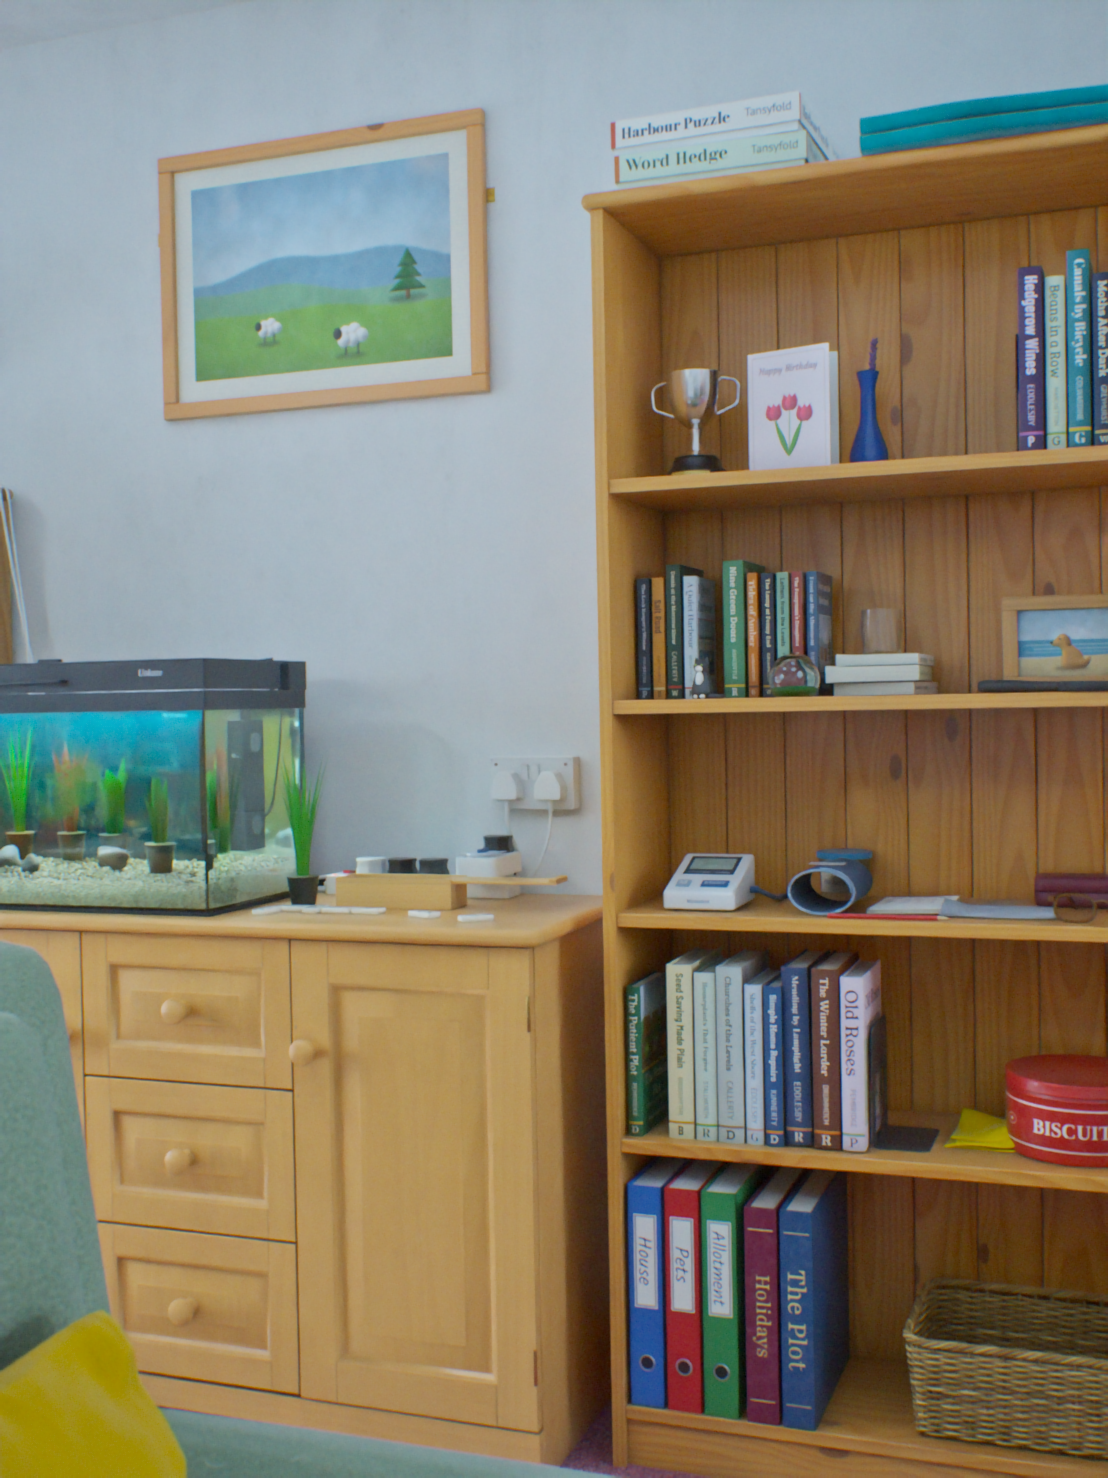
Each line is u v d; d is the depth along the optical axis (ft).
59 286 9.617
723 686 8.159
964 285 7.703
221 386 9.211
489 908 7.970
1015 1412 6.953
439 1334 7.432
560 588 8.561
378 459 8.913
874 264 7.842
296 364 9.038
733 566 7.570
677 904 7.475
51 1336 3.048
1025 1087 7.022
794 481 7.121
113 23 9.380
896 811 7.872
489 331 8.665
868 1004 7.282
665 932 8.186
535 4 8.527
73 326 9.589
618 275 7.580
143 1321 8.008
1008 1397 6.946
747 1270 7.277
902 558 7.832
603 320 7.380
